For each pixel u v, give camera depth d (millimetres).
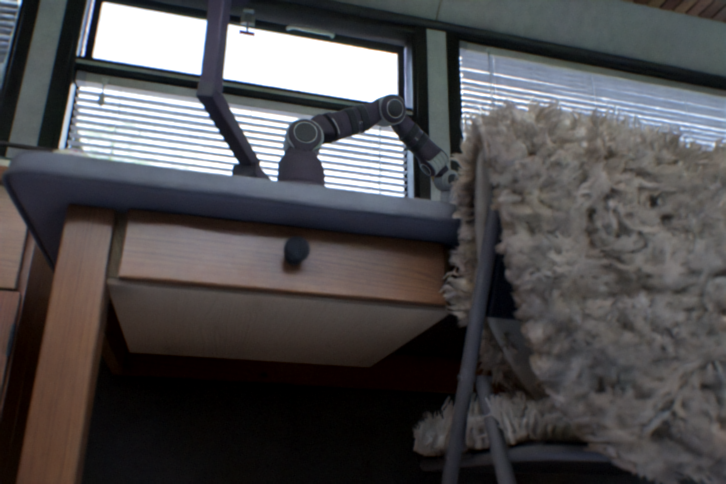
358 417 1515
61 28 1648
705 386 707
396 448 1513
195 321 934
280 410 1476
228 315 901
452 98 1884
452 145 1829
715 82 2180
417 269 858
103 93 1625
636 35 2082
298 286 809
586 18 2029
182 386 1440
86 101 1642
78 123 1624
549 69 2054
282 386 1494
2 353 1005
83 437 713
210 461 1404
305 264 821
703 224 774
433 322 920
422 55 1908
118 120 1648
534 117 788
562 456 700
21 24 1624
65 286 746
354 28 1923
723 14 2061
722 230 757
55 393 707
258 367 1470
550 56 2055
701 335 711
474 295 801
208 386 1454
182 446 1400
